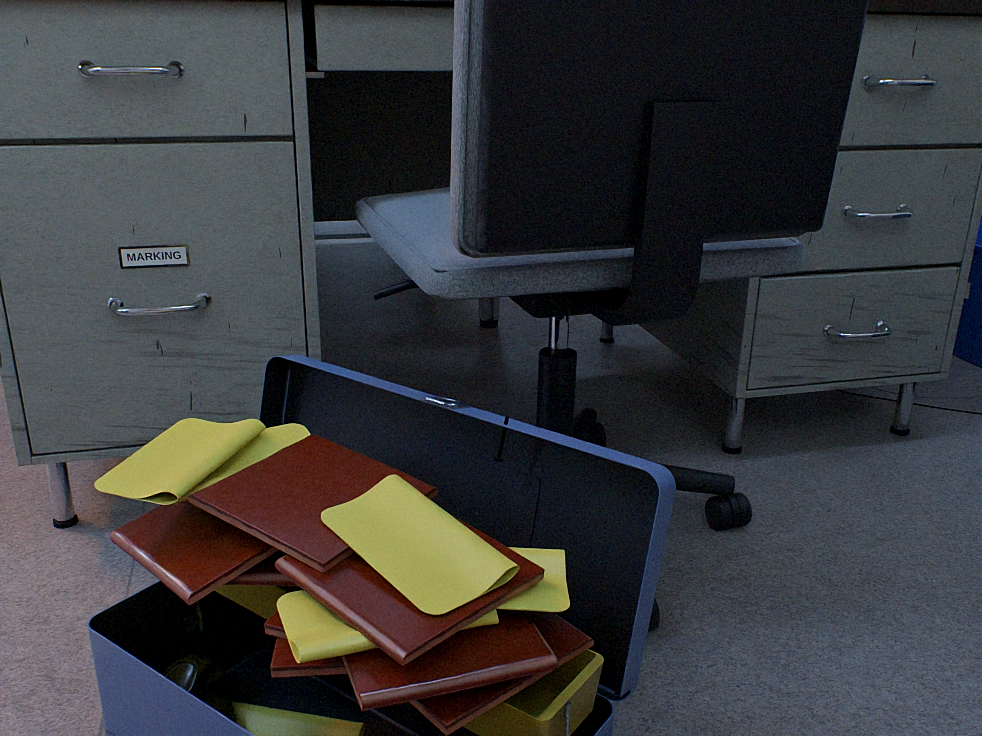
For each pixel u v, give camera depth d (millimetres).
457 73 826
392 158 1856
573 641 711
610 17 813
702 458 1542
